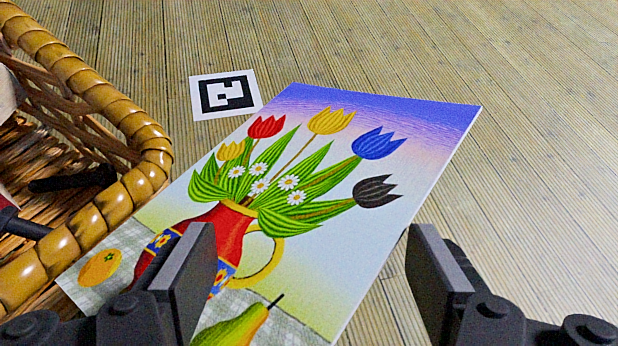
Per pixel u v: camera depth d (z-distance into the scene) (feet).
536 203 0.938
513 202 0.936
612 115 1.161
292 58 1.252
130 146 0.780
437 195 0.936
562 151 1.055
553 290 0.800
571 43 1.400
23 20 0.708
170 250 0.365
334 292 0.364
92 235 0.610
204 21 1.357
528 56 1.334
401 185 0.449
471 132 1.082
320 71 1.218
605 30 1.468
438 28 1.418
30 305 0.612
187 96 1.107
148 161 0.685
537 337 0.265
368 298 0.765
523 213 0.917
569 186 0.978
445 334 0.308
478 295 0.282
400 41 1.351
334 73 1.216
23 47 0.707
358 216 0.430
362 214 0.431
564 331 0.252
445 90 1.193
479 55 1.323
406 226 0.402
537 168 1.010
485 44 1.368
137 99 1.087
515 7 1.546
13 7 0.713
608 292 0.805
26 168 0.896
